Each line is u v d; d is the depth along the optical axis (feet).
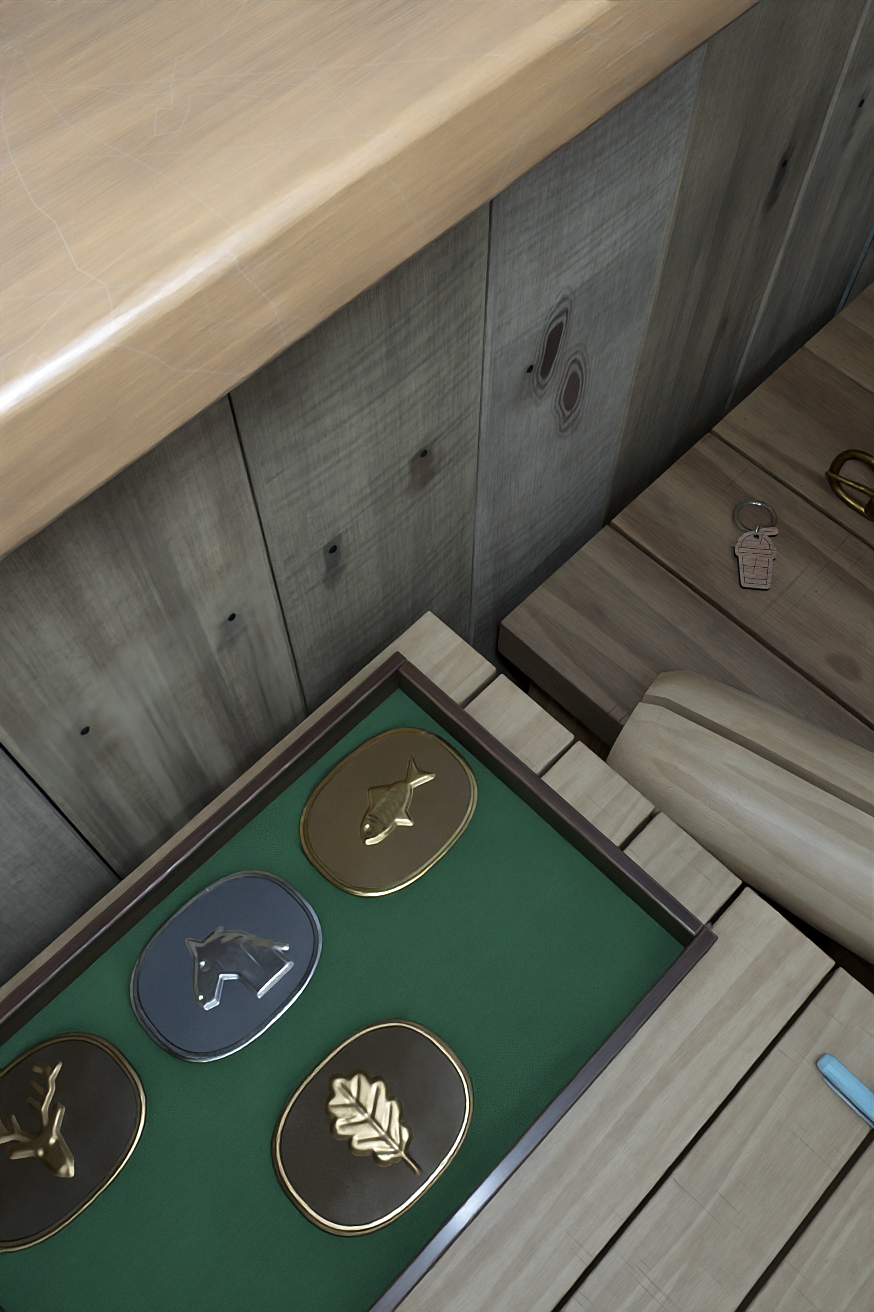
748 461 2.541
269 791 1.837
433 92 0.447
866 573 2.408
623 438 2.505
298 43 0.460
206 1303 1.550
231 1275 1.565
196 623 1.650
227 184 0.423
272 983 1.711
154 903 1.784
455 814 1.834
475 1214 1.531
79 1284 1.560
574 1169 1.645
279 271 0.435
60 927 1.995
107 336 0.394
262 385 1.397
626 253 1.908
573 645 2.330
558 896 1.805
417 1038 1.676
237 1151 1.636
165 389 0.431
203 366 0.439
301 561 1.769
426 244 0.497
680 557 2.427
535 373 1.950
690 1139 1.665
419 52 0.457
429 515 2.011
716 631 2.345
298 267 0.442
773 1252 1.597
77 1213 1.572
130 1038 1.707
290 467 1.568
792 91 1.981
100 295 0.398
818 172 2.321
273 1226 1.592
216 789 2.096
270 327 0.453
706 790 1.967
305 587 1.837
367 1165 1.598
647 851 1.861
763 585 2.383
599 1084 1.698
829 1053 1.718
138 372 0.414
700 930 1.707
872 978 4.017
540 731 1.959
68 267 0.404
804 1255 1.595
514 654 2.412
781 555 2.429
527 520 2.389
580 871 1.824
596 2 0.477
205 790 2.062
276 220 0.419
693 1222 1.614
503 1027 1.714
